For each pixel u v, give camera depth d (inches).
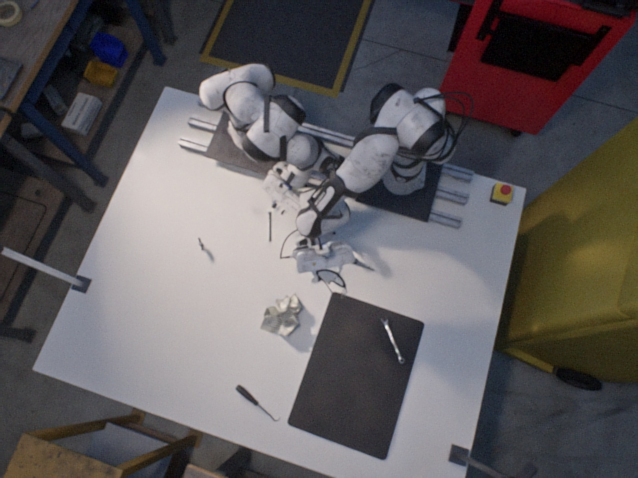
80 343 69.08
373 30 118.28
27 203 96.34
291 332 69.38
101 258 72.73
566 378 89.69
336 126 110.64
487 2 74.94
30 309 98.85
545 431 91.51
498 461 90.05
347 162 51.13
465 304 70.40
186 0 121.30
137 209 74.97
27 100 77.83
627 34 117.69
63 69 105.44
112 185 106.74
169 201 75.33
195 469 57.61
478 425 91.92
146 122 111.25
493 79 90.65
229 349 68.74
